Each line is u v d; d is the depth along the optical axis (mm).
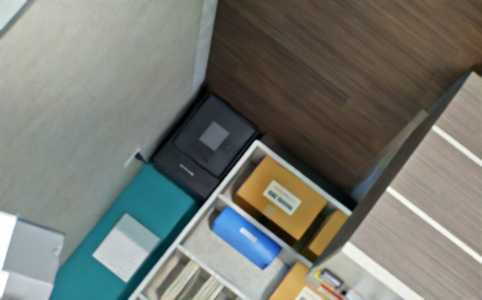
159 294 4963
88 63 2910
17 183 3116
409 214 2606
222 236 5016
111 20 2816
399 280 2562
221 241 5054
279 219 4782
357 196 4808
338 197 4889
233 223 4765
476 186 2641
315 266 3063
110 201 4953
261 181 4818
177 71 4198
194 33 3969
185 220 5077
